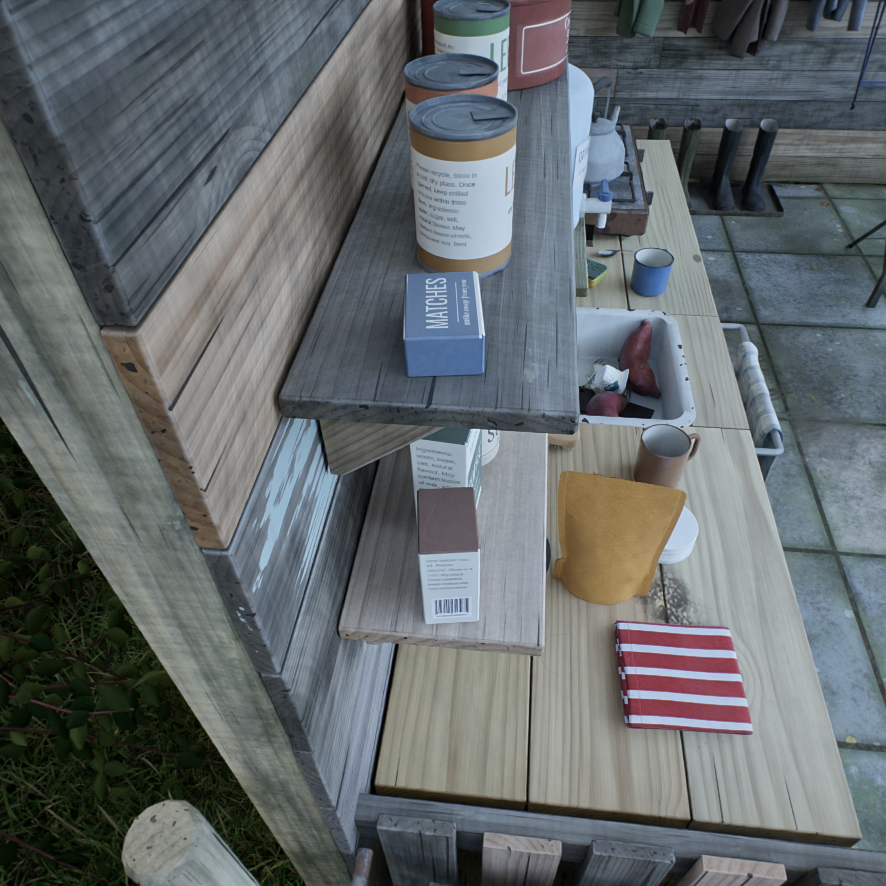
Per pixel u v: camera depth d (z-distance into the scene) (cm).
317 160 50.5
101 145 24.9
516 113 47.1
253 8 37.4
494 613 64.3
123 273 26.8
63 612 201.7
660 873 74.9
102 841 160.5
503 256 52.7
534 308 49.8
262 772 64.4
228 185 35.6
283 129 43.3
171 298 30.7
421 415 43.3
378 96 68.9
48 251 26.0
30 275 26.9
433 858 80.5
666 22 338.9
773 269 328.5
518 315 49.2
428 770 87.4
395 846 78.8
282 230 44.2
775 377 274.0
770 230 354.1
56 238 25.8
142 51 27.1
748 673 95.4
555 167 66.0
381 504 73.8
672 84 357.8
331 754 66.3
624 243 177.0
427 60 56.3
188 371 32.7
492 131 45.2
